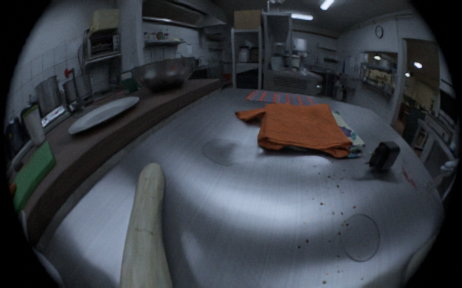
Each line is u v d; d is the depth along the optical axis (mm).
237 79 1623
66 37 488
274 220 108
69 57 695
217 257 82
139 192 103
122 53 1322
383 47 1166
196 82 517
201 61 3515
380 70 1512
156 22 1896
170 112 321
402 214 60
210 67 3023
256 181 150
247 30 1204
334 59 3638
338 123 236
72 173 108
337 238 79
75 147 142
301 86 1348
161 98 333
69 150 134
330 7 1622
